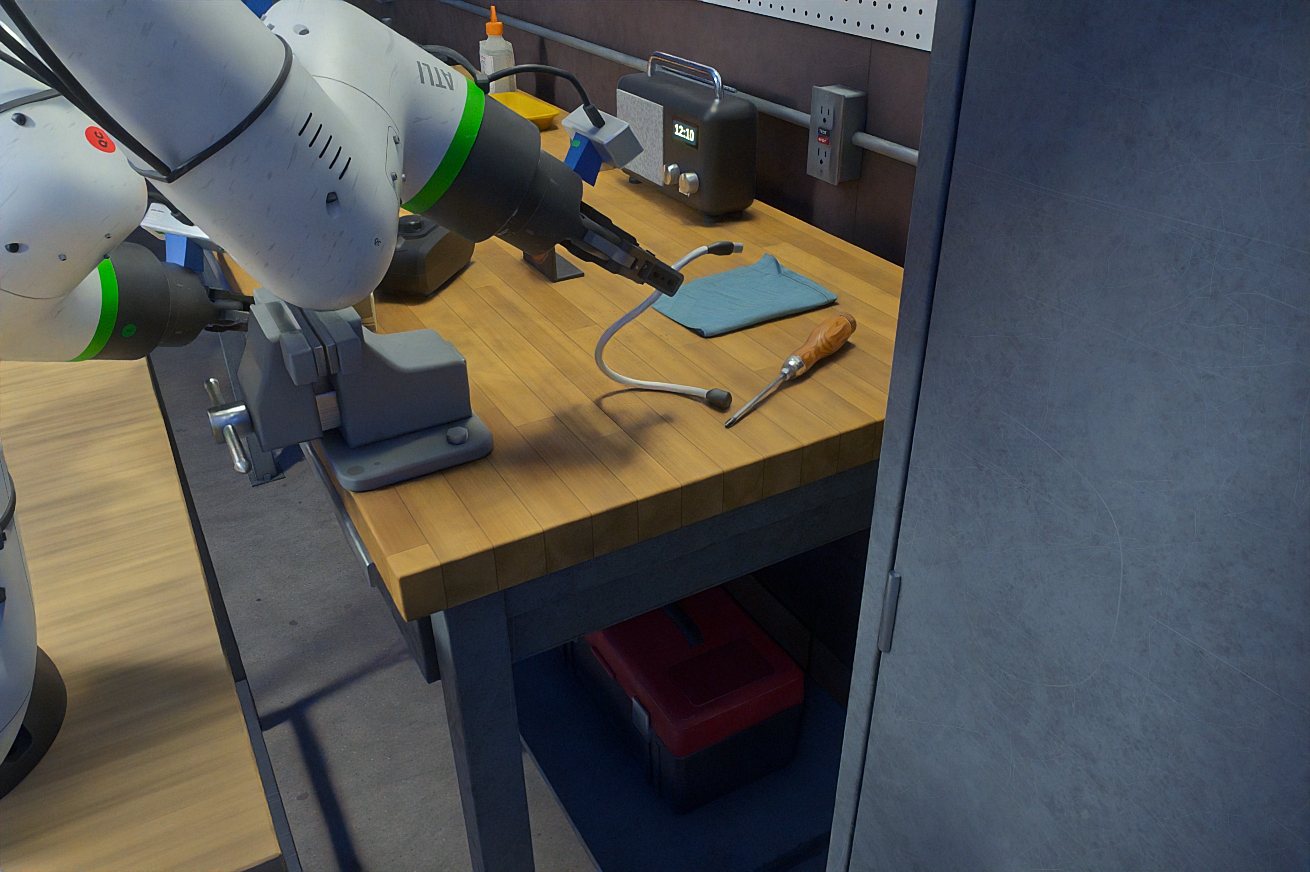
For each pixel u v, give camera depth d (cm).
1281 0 32.4
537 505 77.0
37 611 63.3
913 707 61.6
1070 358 44.0
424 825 158.2
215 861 47.5
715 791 135.1
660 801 136.4
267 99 50.0
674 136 131.3
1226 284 36.8
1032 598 50.0
